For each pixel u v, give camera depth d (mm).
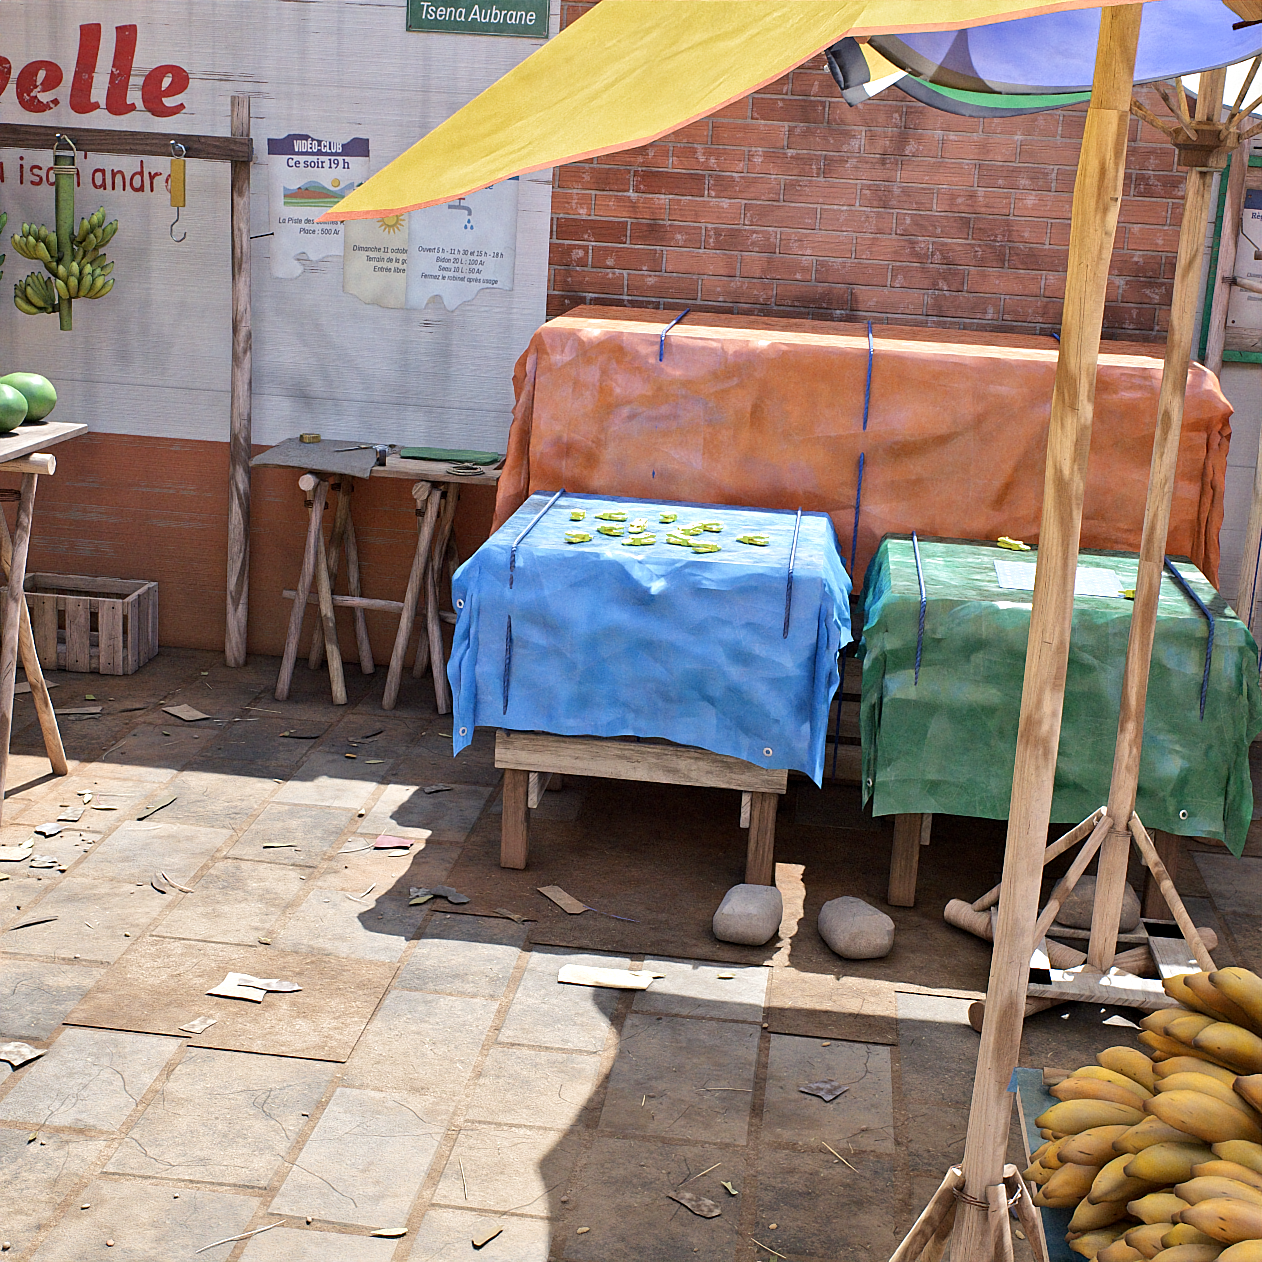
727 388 5124
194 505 6302
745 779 4503
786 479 5144
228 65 5957
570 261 5977
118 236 6124
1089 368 2286
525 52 5845
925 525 5148
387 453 5948
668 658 4384
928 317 5891
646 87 1991
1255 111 4308
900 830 4511
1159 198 5732
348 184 5998
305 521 6271
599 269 5973
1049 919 3970
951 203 5804
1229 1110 1562
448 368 6101
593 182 5912
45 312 5878
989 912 4373
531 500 4980
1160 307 5805
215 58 5957
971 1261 2580
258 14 5910
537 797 4608
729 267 5925
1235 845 4294
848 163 5812
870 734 4370
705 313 5874
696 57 1964
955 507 5129
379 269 6049
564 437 5162
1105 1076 1783
